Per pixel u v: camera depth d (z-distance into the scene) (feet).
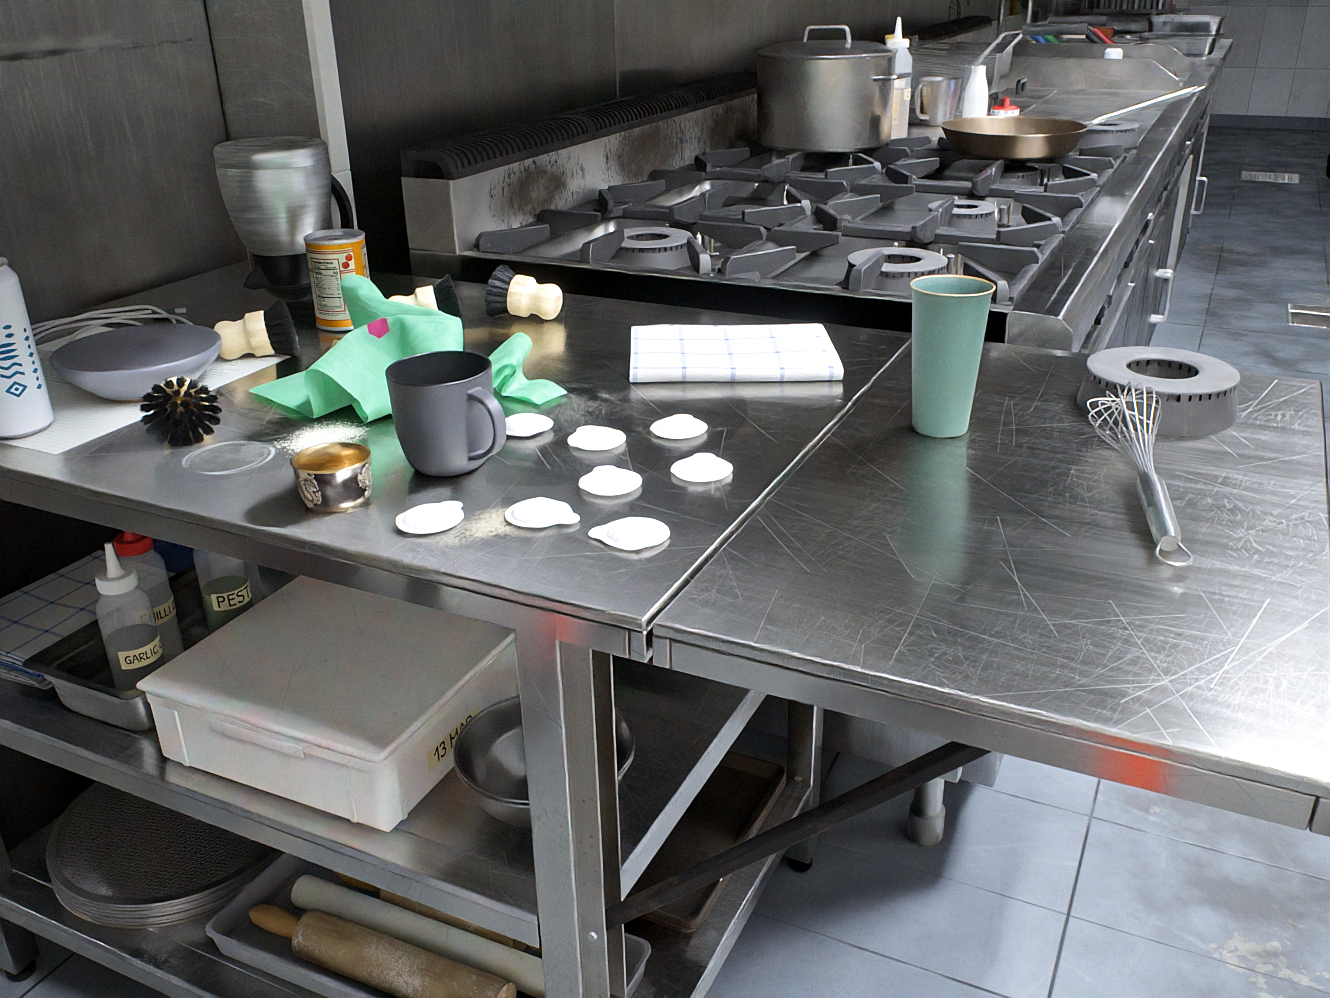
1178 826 5.949
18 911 4.851
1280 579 2.762
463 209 5.584
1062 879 5.627
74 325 4.860
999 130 7.889
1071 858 5.755
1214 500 3.158
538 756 3.095
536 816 3.192
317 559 3.054
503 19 6.654
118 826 5.094
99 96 5.088
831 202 6.171
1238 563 2.837
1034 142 7.118
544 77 7.133
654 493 3.262
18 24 4.705
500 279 4.755
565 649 2.915
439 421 3.255
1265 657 2.463
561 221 6.091
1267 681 2.383
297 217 4.865
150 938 4.657
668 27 8.474
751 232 5.649
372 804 3.630
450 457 3.319
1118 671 2.425
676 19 8.565
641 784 3.883
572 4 7.276
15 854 5.110
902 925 5.382
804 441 3.586
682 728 4.159
